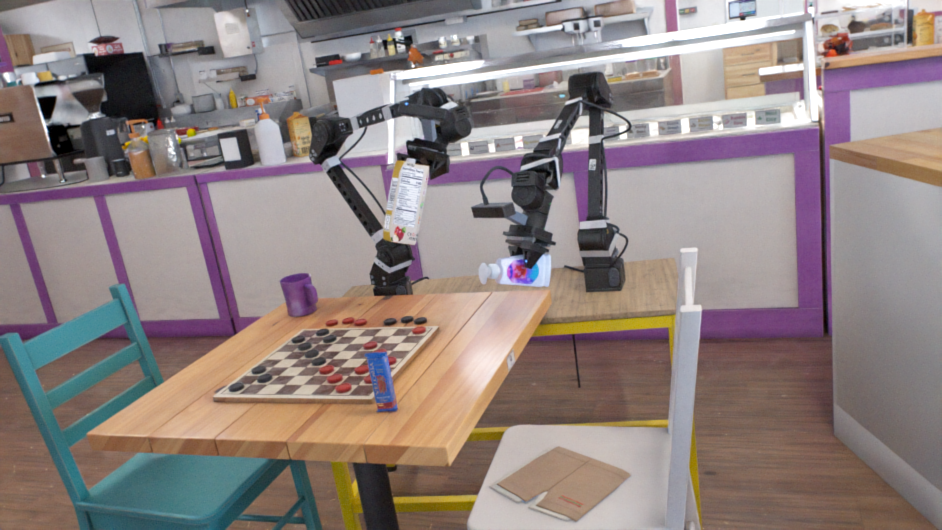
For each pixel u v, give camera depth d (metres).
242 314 4.259
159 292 4.411
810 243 3.082
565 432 1.829
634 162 3.195
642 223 3.286
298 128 4.073
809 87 3.015
